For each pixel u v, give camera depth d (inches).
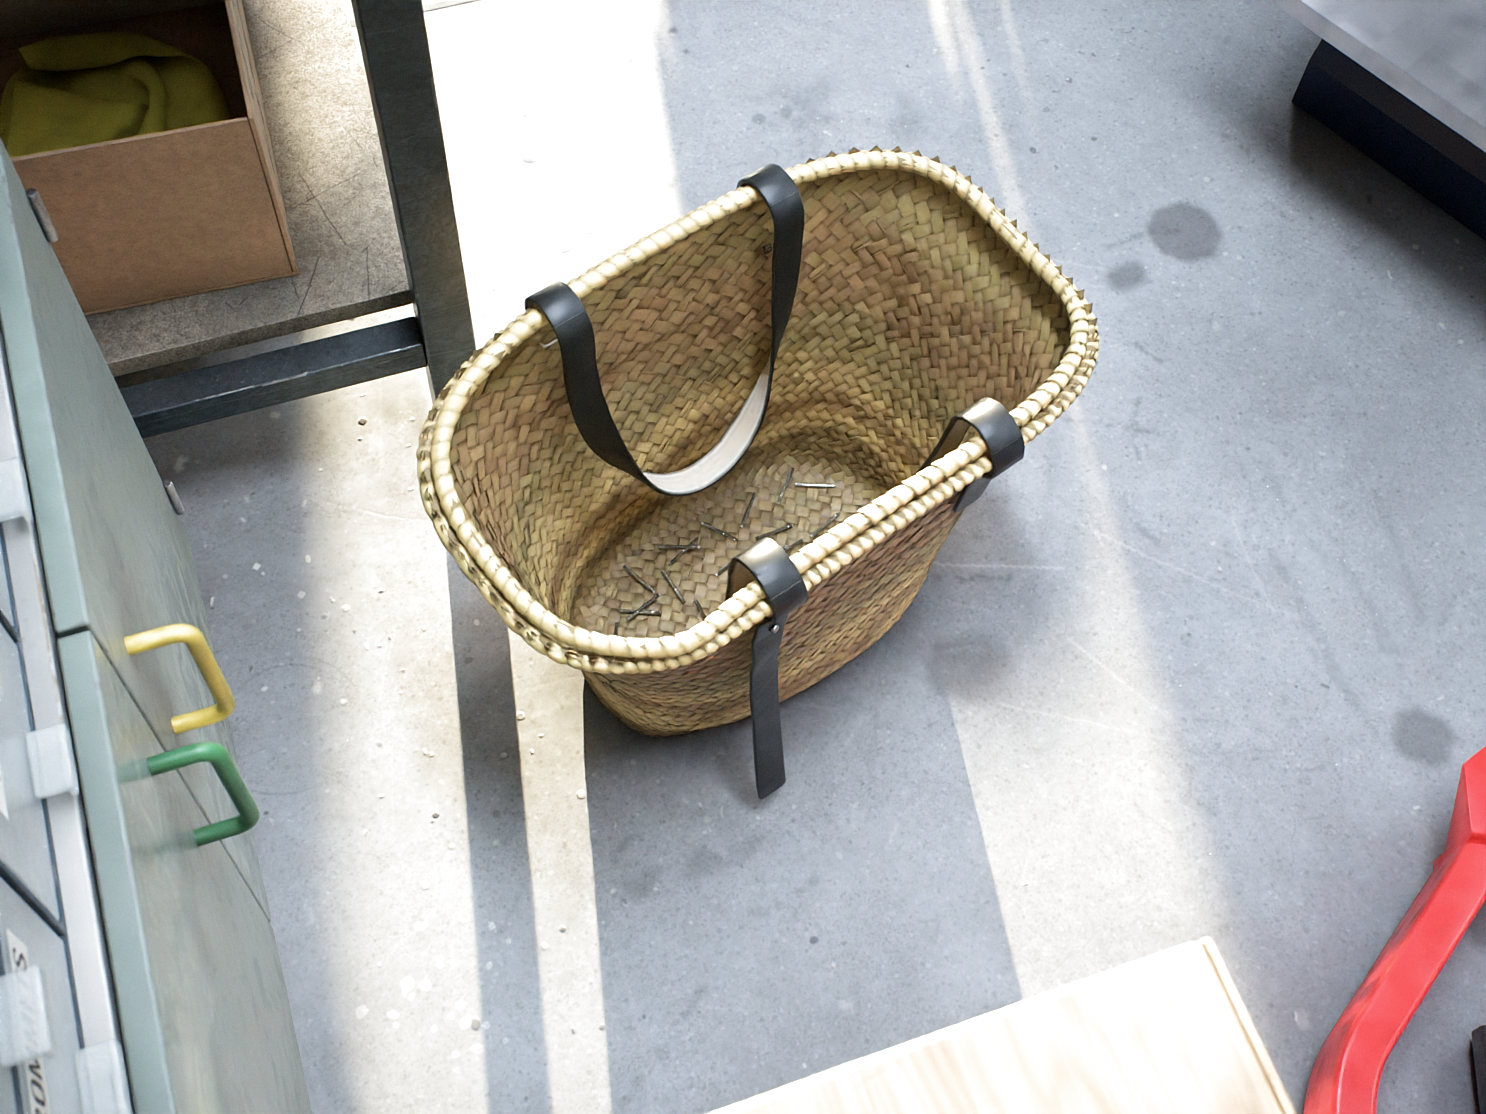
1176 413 60.65
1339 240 64.75
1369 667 56.15
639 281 47.74
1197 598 57.10
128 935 29.57
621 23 68.55
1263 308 63.06
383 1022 49.28
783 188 47.69
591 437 49.27
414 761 53.12
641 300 48.44
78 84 56.50
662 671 45.54
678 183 64.72
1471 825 49.66
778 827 52.60
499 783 52.90
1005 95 67.58
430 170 47.03
